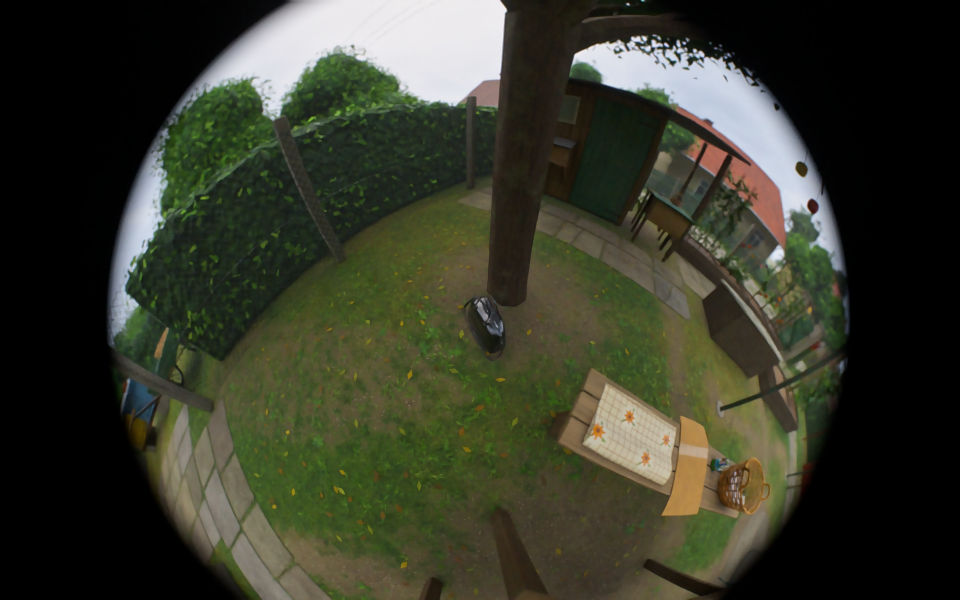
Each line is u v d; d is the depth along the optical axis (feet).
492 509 2.063
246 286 3.021
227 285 2.460
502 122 1.528
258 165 1.799
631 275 5.165
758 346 2.131
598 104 3.636
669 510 0.844
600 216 7.608
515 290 3.862
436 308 4.125
